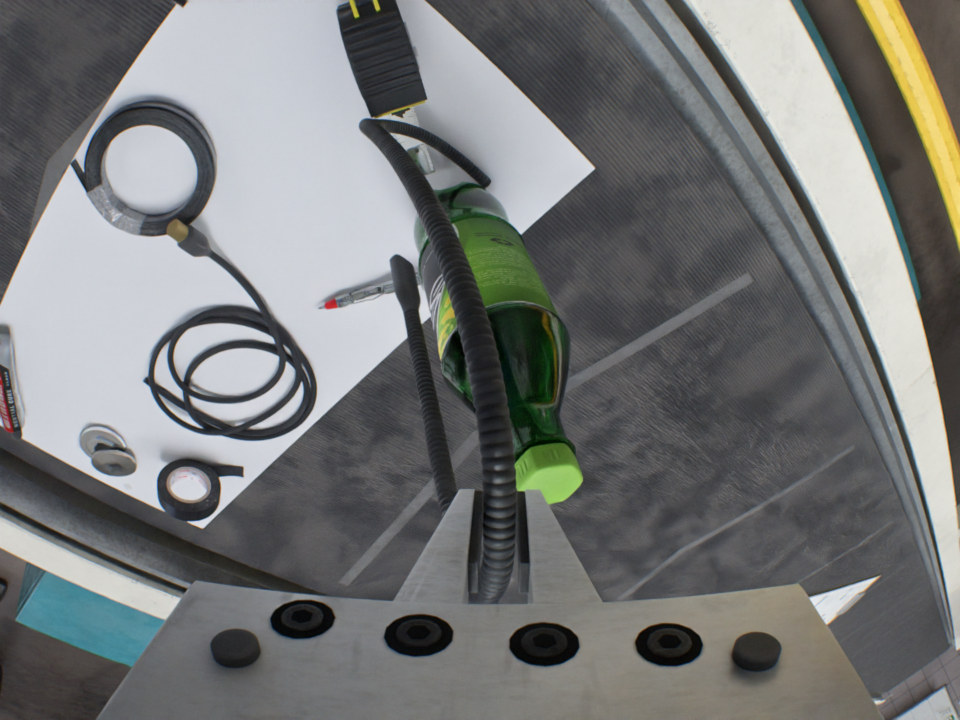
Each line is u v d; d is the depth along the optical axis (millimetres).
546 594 106
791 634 65
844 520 884
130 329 434
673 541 773
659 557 793
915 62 327
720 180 446
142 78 326
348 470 571
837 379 632
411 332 292
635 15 379
